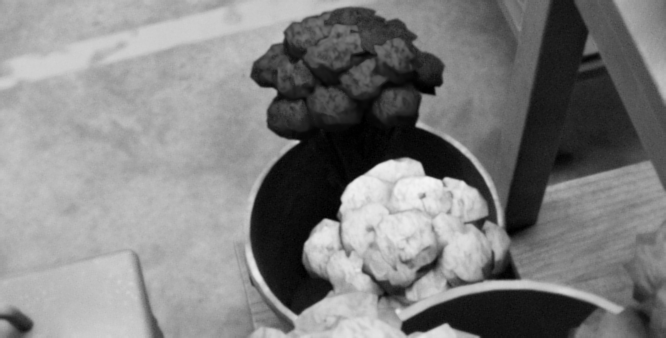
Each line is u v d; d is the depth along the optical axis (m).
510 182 1.104
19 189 1.503
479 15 1.623
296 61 0.905
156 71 1.594
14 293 0.743
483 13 1.625
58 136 1.544
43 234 1.466
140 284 0.748
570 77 0.944
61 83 1.591
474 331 0.687
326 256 0.834
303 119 0.894
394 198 0.832
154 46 1.616
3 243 1.461
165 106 1.563
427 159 1.086
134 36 1.627
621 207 1.211
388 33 0.914
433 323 0.659
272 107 0.904
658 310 0.454
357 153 0.980
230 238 1.453
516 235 1.199
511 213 1.164
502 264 0.858
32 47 1.627
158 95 1.573
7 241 1.463
